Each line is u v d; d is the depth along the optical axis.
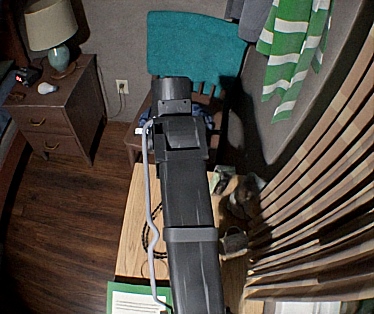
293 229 0.333
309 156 0.302
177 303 0.196
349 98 0.213
